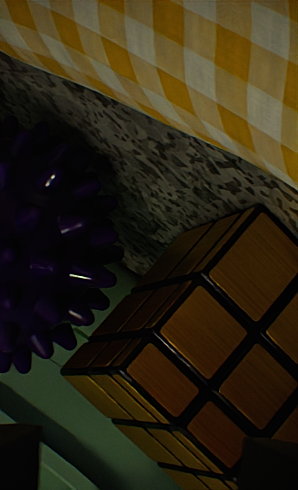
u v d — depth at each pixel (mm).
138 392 264
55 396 366
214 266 273
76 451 353
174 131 284
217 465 268
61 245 308
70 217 308
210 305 272
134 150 312
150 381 264
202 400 269
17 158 312
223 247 275
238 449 270
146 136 299
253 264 277
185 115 239
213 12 212
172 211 327
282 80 207
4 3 262
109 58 244
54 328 322
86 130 325
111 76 251
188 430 266
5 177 301
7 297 297
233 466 269
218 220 303
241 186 282
